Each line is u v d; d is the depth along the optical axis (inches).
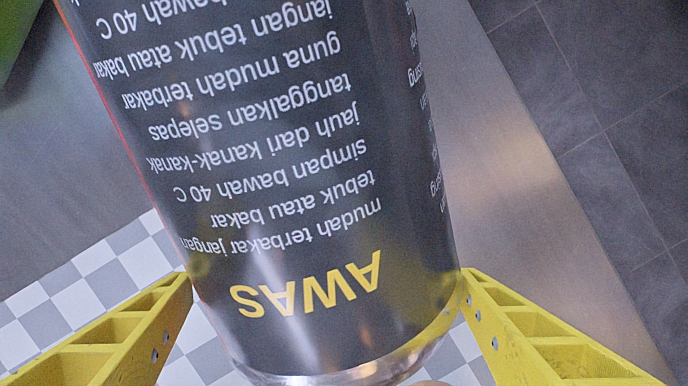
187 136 2.86
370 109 3.00
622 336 12.06
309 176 2.95
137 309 3.96
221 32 2.55
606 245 44.30
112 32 2.68
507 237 11.69
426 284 3.71
